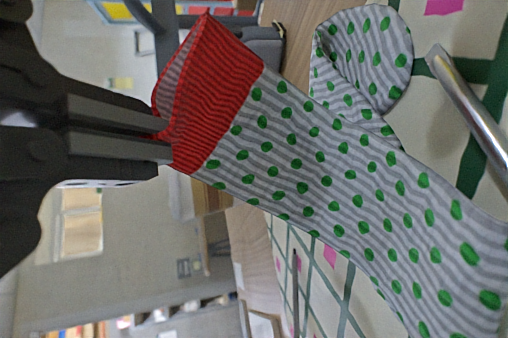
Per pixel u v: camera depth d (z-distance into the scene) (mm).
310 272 234
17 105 66
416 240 103
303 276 251
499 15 78
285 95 127
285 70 240
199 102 107
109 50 2933
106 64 2863
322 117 137
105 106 81
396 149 115
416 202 104
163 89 102
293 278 258
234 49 105
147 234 2324
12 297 1961
